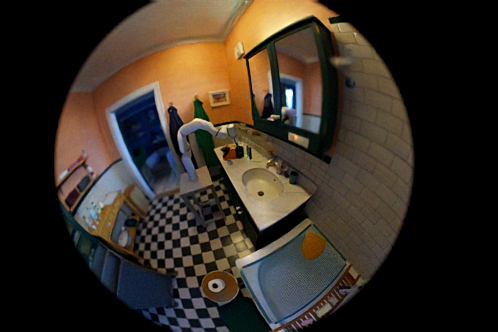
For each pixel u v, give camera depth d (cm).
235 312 28.0
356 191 29.7
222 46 103.3
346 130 31.4
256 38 51.7
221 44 100.6
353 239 25.0
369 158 21.2
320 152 41.5
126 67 58.2
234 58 100.2
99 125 73.3
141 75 81.5
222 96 150.0
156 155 247.1
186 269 75.4
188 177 107.3
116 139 103.2
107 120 79.8
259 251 57.6
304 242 52.9
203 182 103.2
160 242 104.1
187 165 95.4
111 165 107.6
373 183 19.1
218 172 217.2
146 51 59.5
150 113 312.7
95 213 41.1
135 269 25.9
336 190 43.8
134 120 291.0
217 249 102.7
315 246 46.4
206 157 177.2
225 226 132.4
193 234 122.2
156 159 240.6
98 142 75.8
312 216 66.4
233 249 101.6
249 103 116.3
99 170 75.0
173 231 124.3
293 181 73.7
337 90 26.6
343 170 38.0
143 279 24.9
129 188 133.0
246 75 96.6
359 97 17.6
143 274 29.0
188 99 134.3
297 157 73.6
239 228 127.5
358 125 23.8
